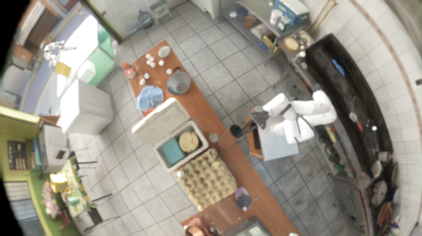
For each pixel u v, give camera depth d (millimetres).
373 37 725
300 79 1443
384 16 443
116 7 1544
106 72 1997
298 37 1322
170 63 1208
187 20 2375
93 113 1550
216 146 1109
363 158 1137
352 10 745
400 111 769
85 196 1262
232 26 2339
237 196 907
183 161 864
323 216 1864
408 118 665
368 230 1076
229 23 2351
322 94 747
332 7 876
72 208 1142
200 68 2212
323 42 1293
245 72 2200
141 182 1966
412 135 637
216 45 2274
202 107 1150
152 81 1185
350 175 1343
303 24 1417
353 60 1136
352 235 1738
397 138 905
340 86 1216
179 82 1176
